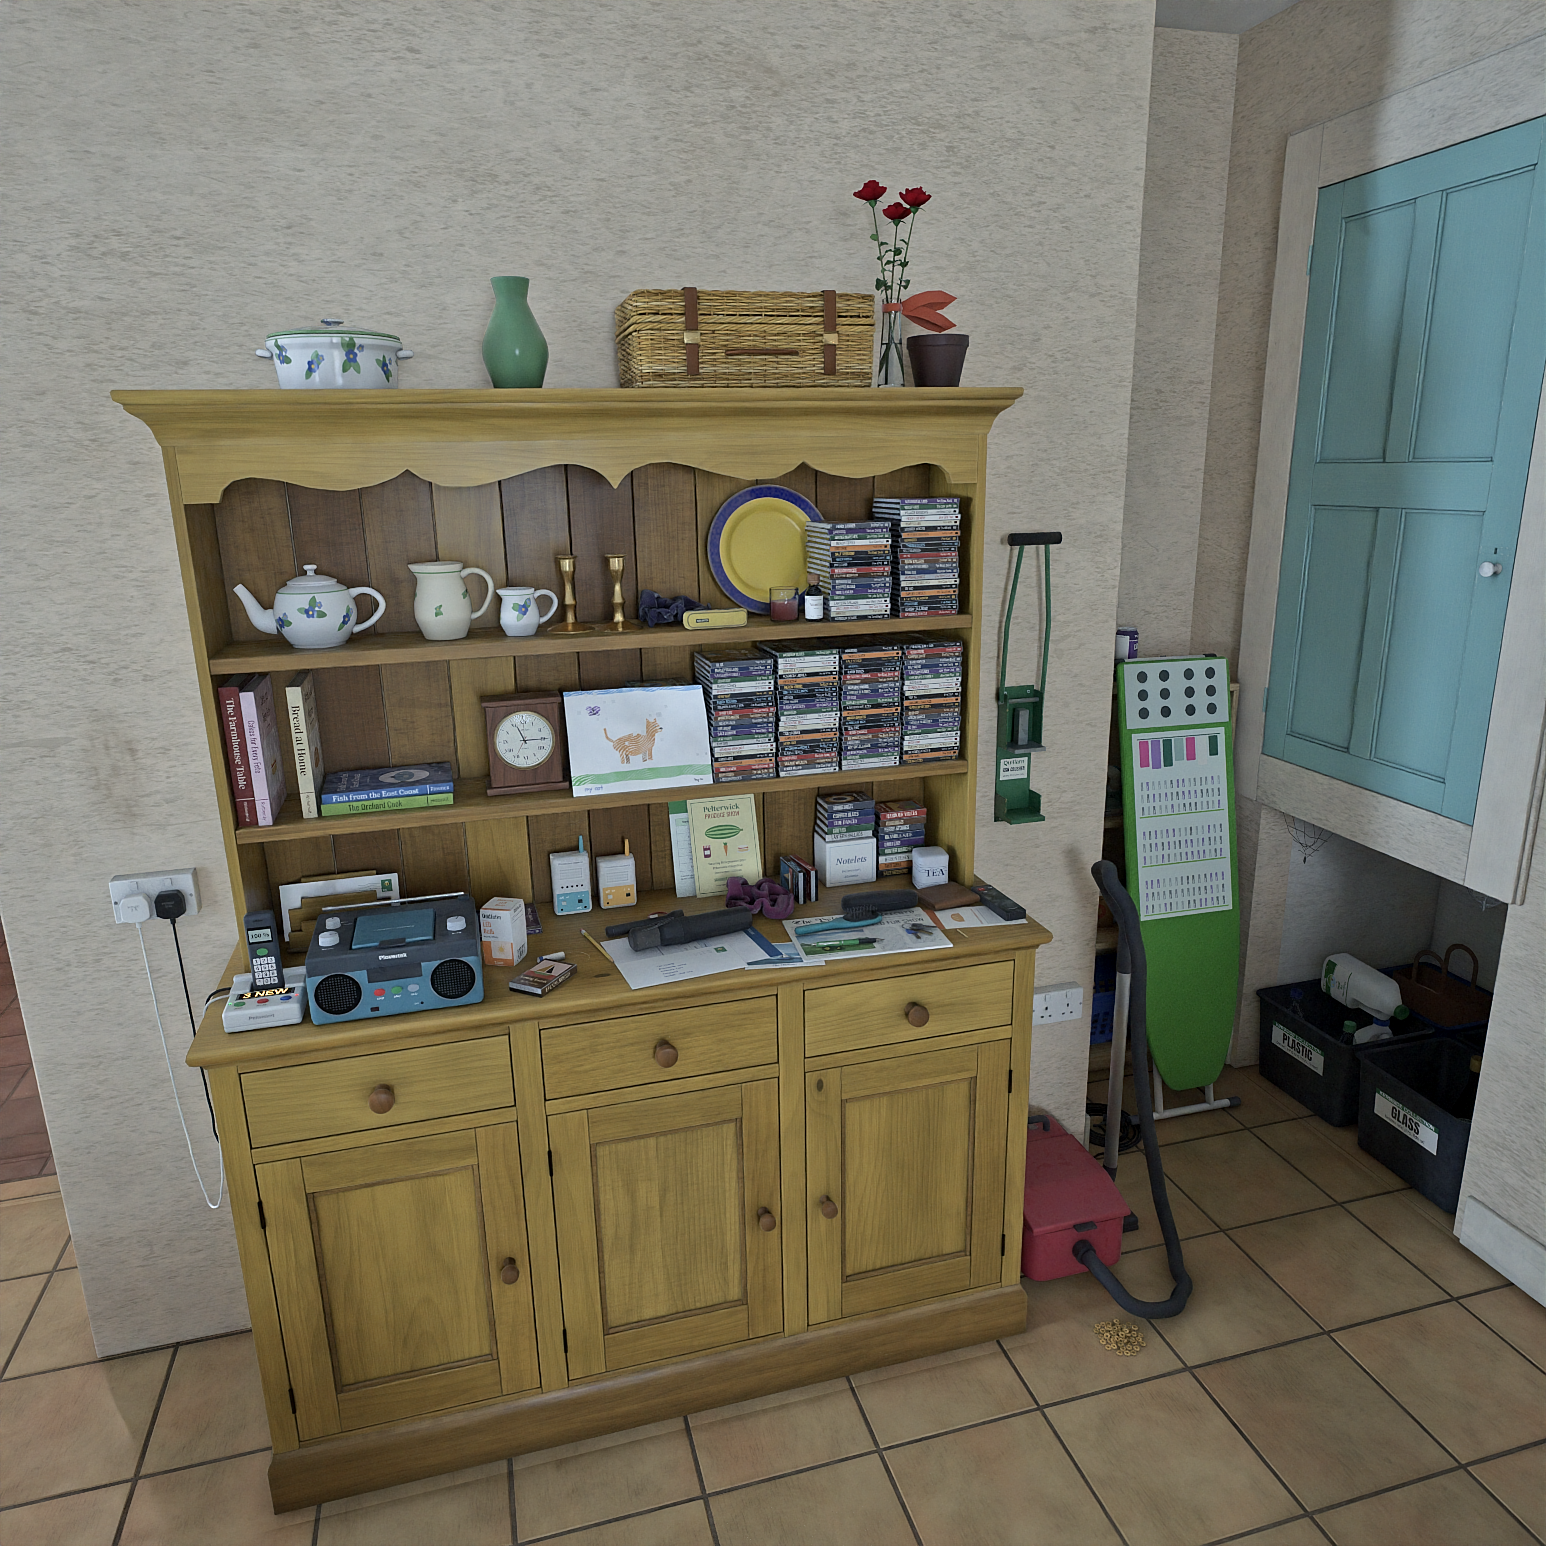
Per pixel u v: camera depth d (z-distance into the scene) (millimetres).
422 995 1863
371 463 1836
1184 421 3259
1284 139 2891
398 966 1838
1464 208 2397
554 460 1912
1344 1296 2488
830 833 2372
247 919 1857
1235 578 3225
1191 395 3245
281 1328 1953
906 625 2167
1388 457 2637
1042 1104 2905
